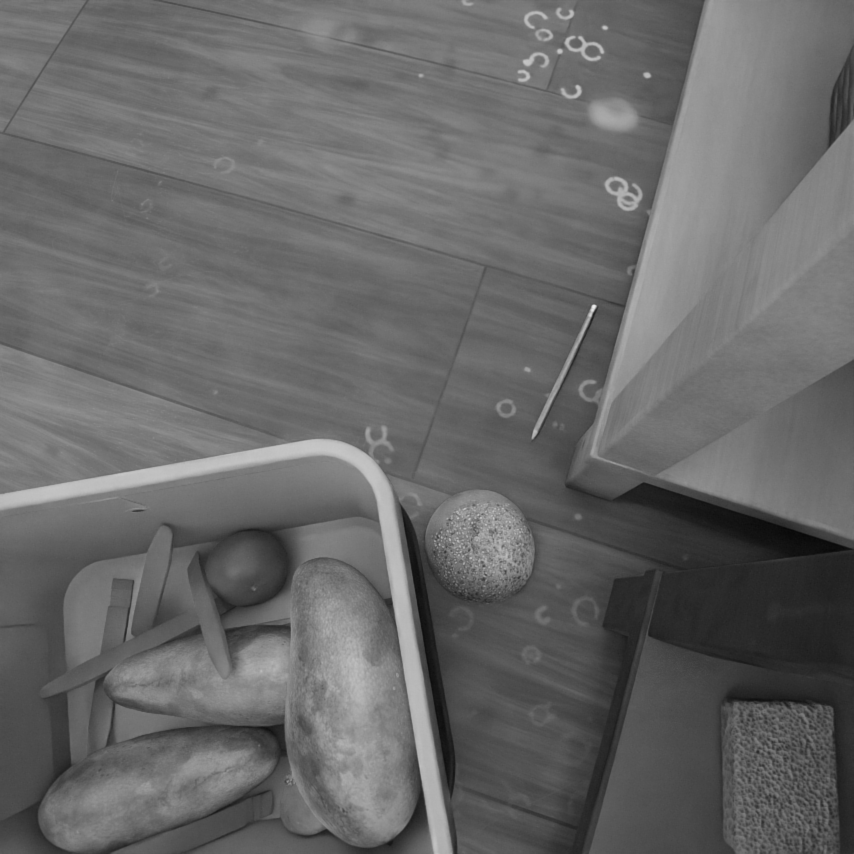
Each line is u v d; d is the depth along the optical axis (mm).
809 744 295
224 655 343
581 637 425
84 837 330
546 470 456
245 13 576
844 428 357
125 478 266
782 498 348
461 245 506
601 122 534
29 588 392
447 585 416
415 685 242
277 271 503
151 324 494
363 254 505
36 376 485
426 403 471
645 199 513
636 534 443
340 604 328
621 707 322
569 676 419
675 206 398
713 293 222
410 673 243
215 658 349
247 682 344
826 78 423
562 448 460
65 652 421
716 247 389
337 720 300
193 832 355
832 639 174
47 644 403
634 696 323
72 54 570
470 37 562
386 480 264
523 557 412
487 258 502
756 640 216
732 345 195
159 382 481
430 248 505
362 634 319
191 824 355
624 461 348
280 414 472
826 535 349
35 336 494
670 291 382
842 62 427
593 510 448
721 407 240
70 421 474
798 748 295
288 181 525
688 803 308
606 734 329
